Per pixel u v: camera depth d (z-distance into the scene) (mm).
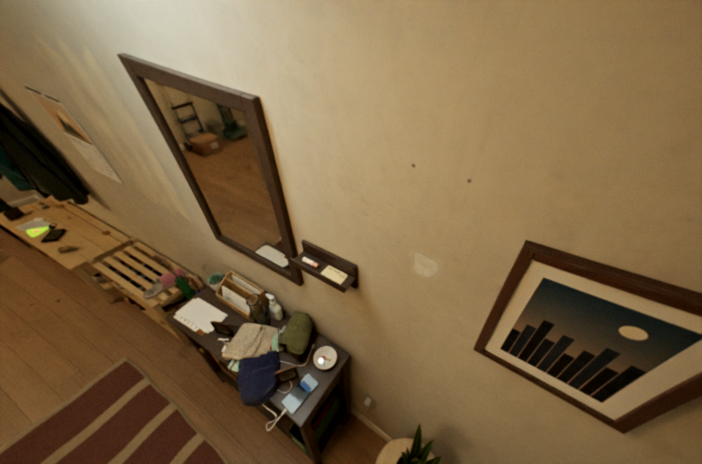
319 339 1522
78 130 1696
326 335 1531
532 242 599
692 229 474
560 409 848
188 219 1659
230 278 1717
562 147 489
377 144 672
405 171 670
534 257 589
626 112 434
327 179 834
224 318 1626
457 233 690
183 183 1408
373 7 527
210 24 757
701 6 369
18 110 2029
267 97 784
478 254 692
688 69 394
